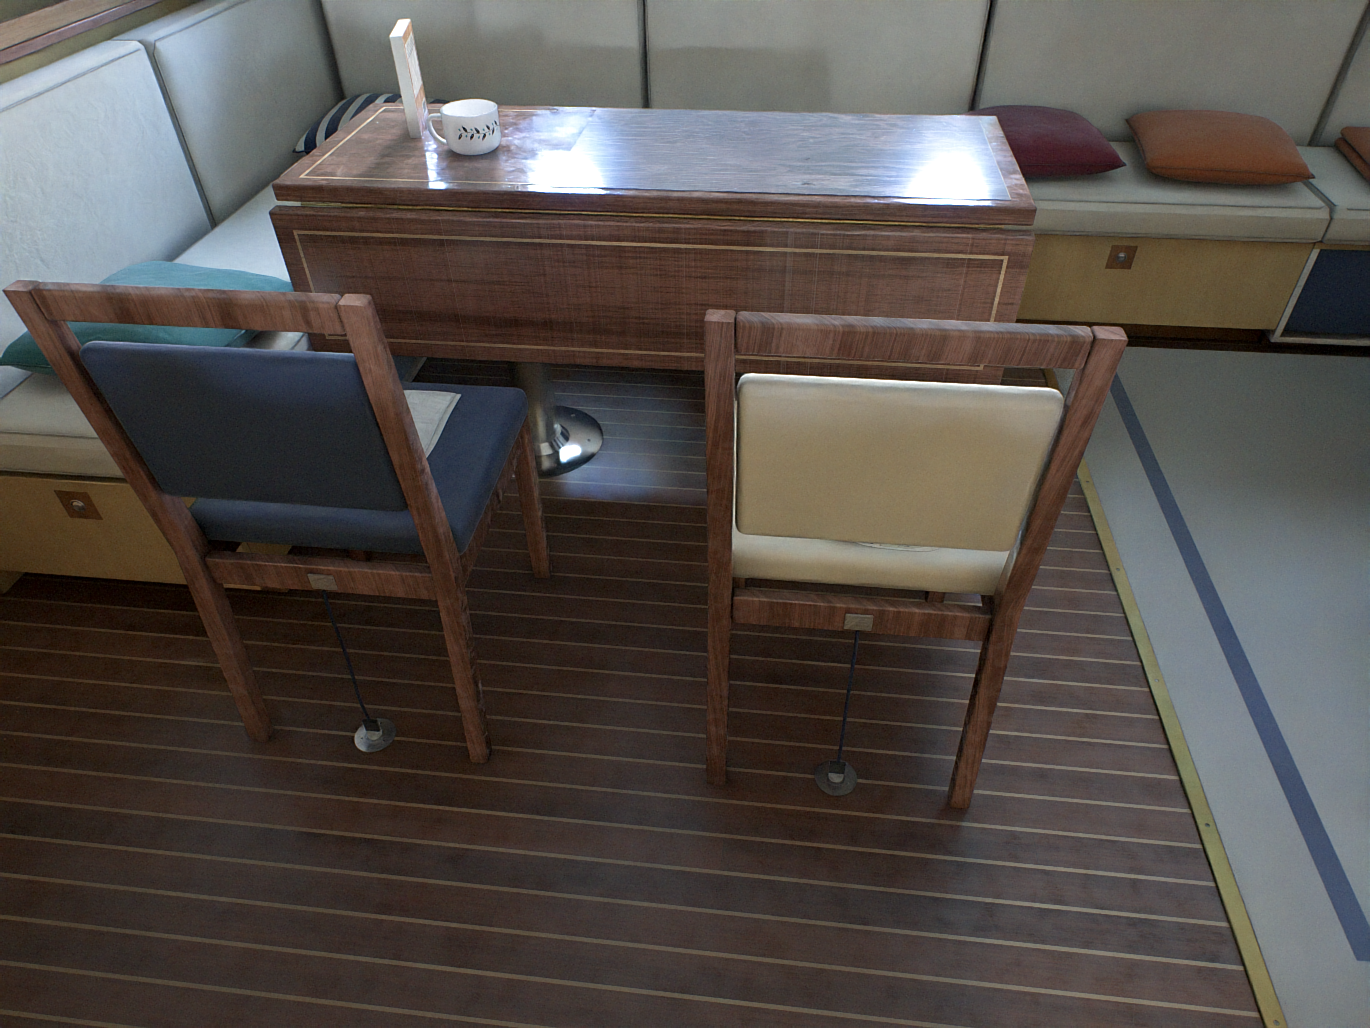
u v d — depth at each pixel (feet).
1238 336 8.636
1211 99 8.579
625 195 5.288
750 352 3.258
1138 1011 4.126
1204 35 8.246
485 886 4.620
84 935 4.456
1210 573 6.240
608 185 5.382
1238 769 5.058
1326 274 7.951
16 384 5.795
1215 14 8.134
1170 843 4.748
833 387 3.372
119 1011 4.185
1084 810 4.900
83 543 5.835
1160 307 8.320
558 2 8.685
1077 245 8.039
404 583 4.539
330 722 5.410
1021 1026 4.085
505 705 5.488
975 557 4.229
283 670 5.720
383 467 3.925
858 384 3.372
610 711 5.444
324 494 4.095
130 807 4.993
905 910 4.496
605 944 4.389
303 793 5.045
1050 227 7.898
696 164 5.629
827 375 5.767
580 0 8.650
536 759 5.193
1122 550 6.427
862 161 5.630
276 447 3.906
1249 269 8.001
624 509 6.876
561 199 5.343
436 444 4.971
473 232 5.412
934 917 4.467
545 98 9.275
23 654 5.851
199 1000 4.217
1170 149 7.742
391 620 6.035
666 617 6.022
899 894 4.558
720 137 6.006
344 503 4.124
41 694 5.600
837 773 5.027
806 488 3.724
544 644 5.856
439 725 5.383
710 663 4.532
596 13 8.707
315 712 5.468
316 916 4.513
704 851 4.749
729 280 5.422
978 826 4.837
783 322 3.162
